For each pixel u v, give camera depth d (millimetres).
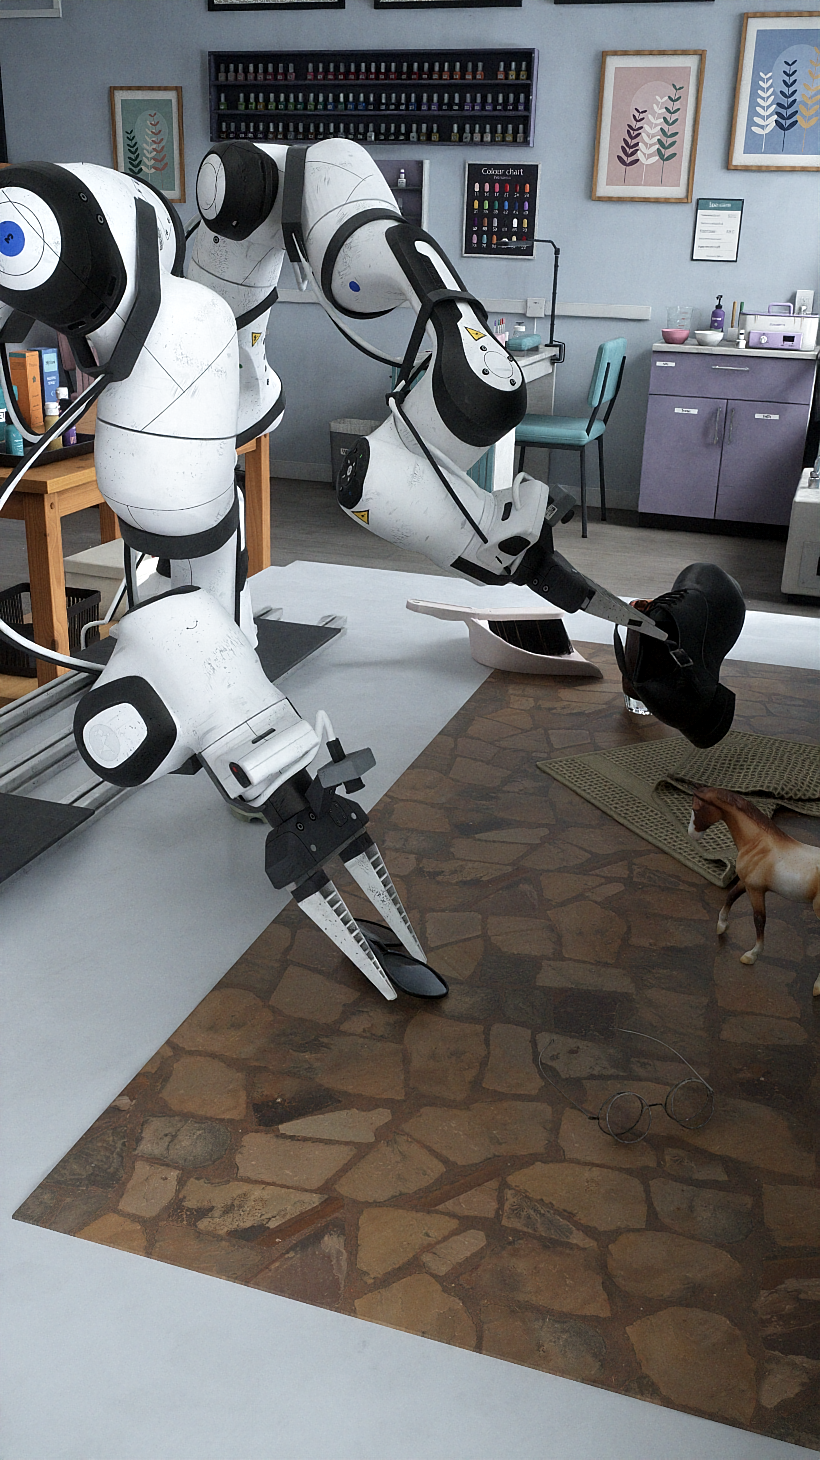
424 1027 1054
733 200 5861
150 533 1059
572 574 1301
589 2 5760
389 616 2148
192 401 988
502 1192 877
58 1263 811
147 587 1832
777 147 5730
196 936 1182
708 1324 776
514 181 6125
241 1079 984
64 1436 697
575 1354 753
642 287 6115
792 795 1469
